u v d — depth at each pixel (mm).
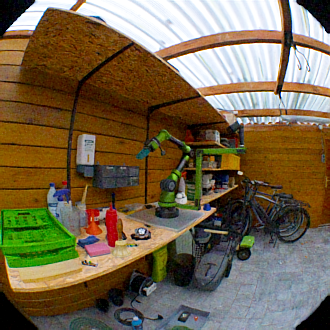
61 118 857
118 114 1264
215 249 1799
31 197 687
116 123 1253
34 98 662
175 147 1994
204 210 1331
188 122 2110
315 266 933
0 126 472
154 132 1659
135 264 1412
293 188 2631
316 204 2204
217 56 1164
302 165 2515
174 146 1975
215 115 1738
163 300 1161
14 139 581
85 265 437
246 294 1078
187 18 730
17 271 210
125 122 1332
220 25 746
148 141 976
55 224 606
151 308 1024
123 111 1307
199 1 542
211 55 1198
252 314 719
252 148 3241
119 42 593
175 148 2003
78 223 774
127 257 553
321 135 2162
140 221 991
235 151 899
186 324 777
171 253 1726
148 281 1176
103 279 1069
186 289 1349
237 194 3413
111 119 1210
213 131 1987
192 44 937
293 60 824
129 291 1178
